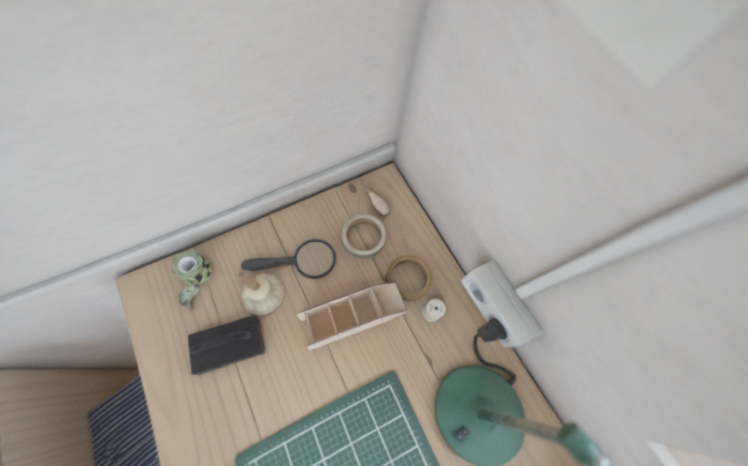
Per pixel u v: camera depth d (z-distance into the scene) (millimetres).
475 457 627
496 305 604
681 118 297
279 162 670
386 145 791
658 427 469
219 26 411
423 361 695
